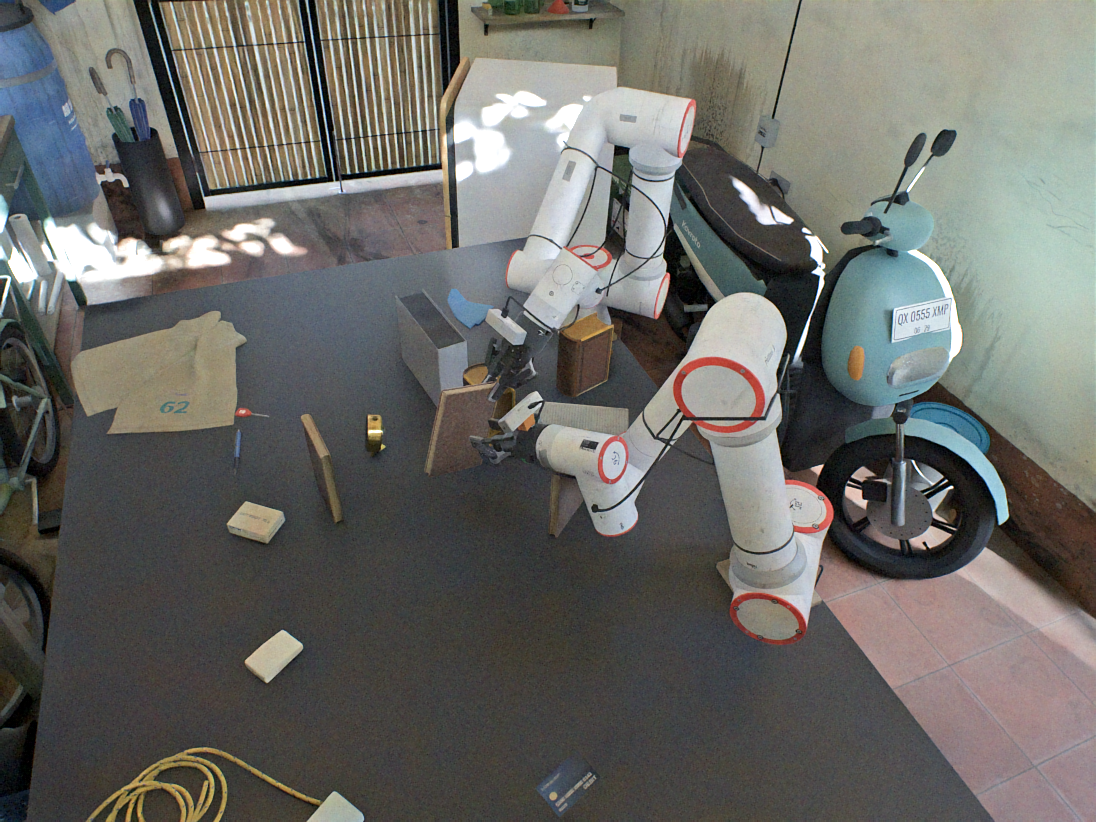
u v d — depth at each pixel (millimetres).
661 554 1446
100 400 1702
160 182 3631
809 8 2856
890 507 2245
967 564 2222
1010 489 2468
